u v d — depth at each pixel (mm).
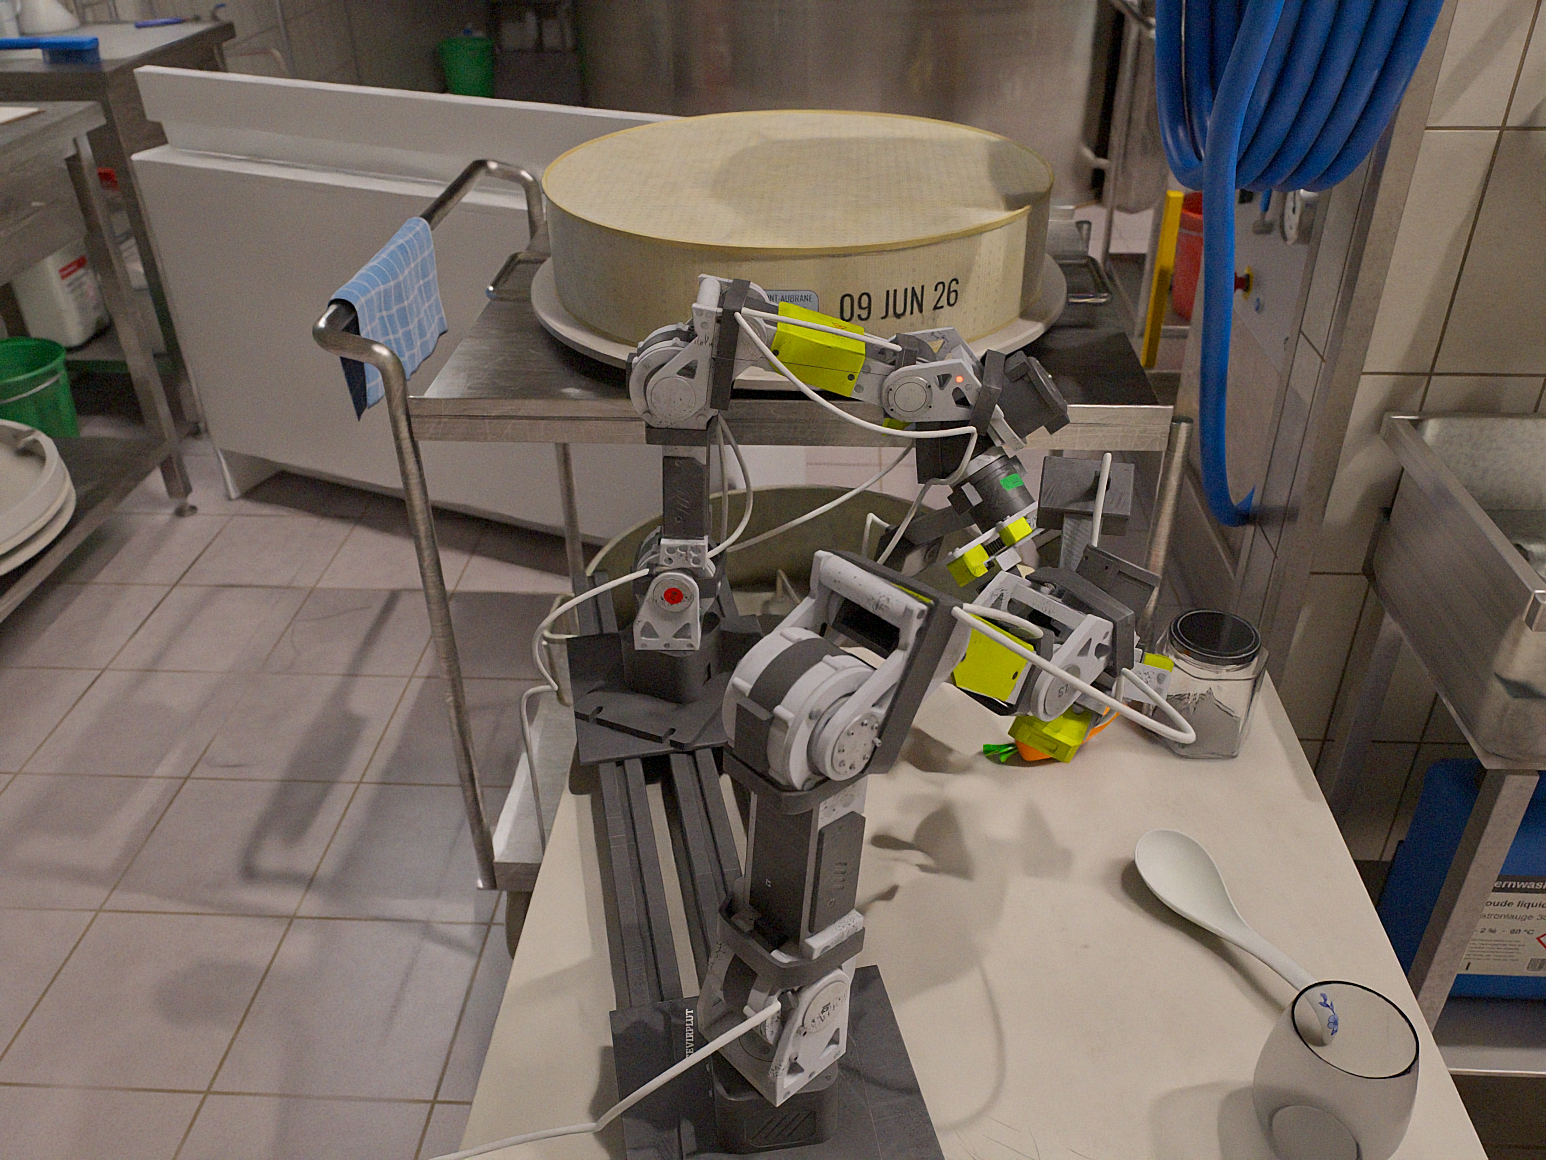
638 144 1616
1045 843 1137
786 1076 791
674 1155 834
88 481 2645
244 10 4529
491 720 2280
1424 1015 1328
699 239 1286
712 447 2316
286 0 4862
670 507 1122
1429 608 1251
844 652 692
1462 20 1149
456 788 2128
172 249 2641
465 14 7108
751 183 1458
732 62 4524
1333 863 1112
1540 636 1074
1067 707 832
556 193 1432
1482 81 1176
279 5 4610
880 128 1674
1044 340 1477
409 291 1503
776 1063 772
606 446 2420
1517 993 1446
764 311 1055
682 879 1105
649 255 1304
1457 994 1454
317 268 2498
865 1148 827
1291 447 1462
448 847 2011
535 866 1680
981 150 1572
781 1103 800
